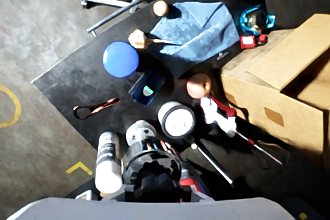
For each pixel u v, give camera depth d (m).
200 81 0.463
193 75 0.495
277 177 2.919
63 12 1.059
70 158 1.471
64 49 1.149
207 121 0.567
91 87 0.443
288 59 0.345
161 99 0.523
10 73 1.082
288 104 0.307
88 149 1.499
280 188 3.166
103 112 0.479
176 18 0.446
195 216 0.103
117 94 0.474
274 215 0.100
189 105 0.563
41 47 1.092
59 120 1.321
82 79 0.428
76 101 0.443
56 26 1.076
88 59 0.415
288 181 3.180
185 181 0.409
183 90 0.536
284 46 0.371
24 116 1.214
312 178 3.620
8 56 1.043
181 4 0.425
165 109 0.491
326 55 0.432
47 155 1.388
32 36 1.049
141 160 0.171
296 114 0.300
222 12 0.479
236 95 0.508
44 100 1.226
